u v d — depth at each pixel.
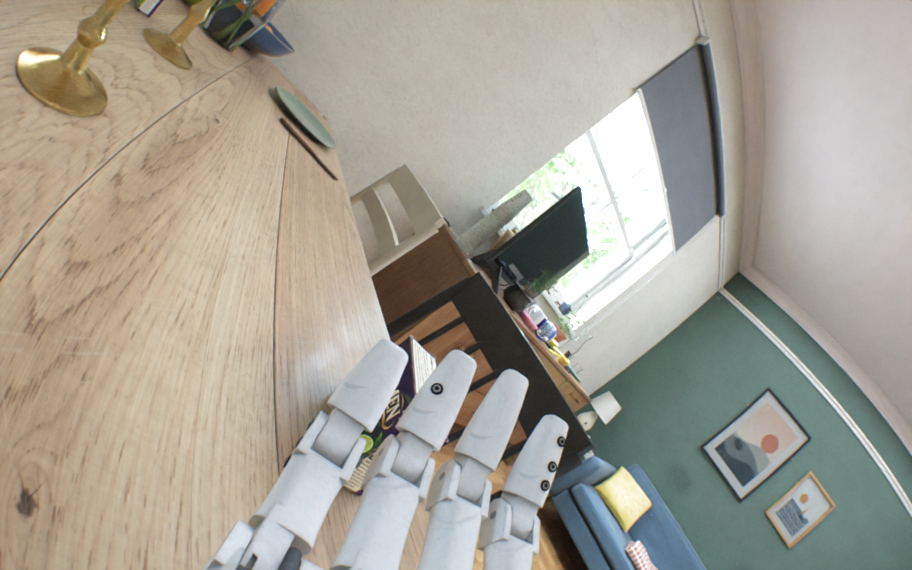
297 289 0.310
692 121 1.672
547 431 0.111
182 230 0.219
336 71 1.078
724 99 1.661
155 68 0.303
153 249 0.184
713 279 2.905
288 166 0.499
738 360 2.675
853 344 1.875
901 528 0.994
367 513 0.074
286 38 0.957
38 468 0.068
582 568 2.238
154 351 0.147
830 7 0.796
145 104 0.254
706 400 2.689
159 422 0.127
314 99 1.111
